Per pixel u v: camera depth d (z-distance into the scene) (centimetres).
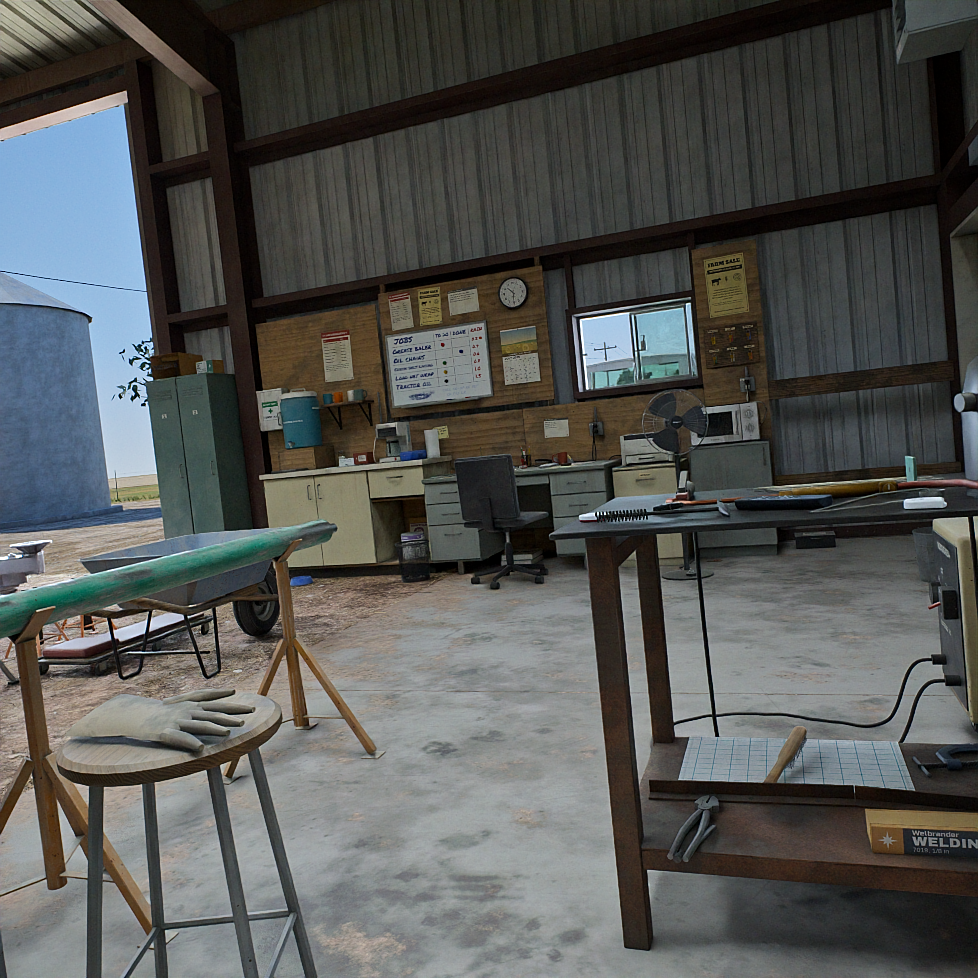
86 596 192.9
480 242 682.1
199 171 767.1
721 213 598.3
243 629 463.2
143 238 804.4
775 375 615.1
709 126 617.8
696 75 614.8
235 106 740.1
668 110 624.8
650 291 639.8
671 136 625.0
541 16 651.6
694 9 613.4
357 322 702.2
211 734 119.6
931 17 362.6
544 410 653.6
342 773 257.4
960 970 141.8
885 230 581.5
